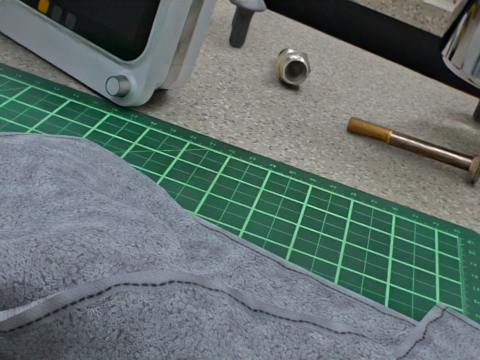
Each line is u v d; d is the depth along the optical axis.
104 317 0.240
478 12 0.501
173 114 0.489
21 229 0.284
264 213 0.404
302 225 0.404
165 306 0.243
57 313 0.238
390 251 0.406
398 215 0.445
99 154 0.359
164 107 0.495
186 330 0.239
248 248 0.362
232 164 0.444
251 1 0.616
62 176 0.313
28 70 0.487
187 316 0.242
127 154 0.420
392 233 0.424
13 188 0.307
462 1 0.520
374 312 0.344
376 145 0.537
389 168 0.508
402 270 0.392
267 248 0.375
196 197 0.399
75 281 0.245
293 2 0.817
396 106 0.622
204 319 0.244
